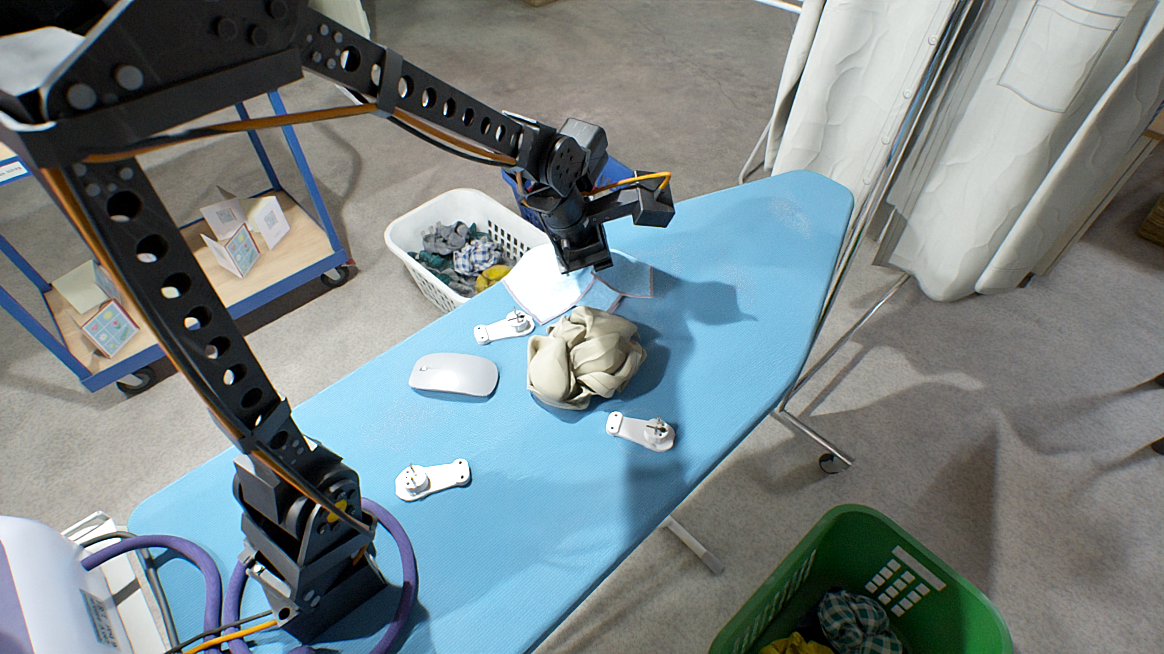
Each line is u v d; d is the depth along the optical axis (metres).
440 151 2.729
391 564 0.623
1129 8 0.789
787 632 1.387
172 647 0.565
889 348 1.957
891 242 1.228
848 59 1.087
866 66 1.091
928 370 1.897
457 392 0.751
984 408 1.802
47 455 1.698
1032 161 0.949
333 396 0.763
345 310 2.071
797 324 0.845
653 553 1.513
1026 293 2.124
